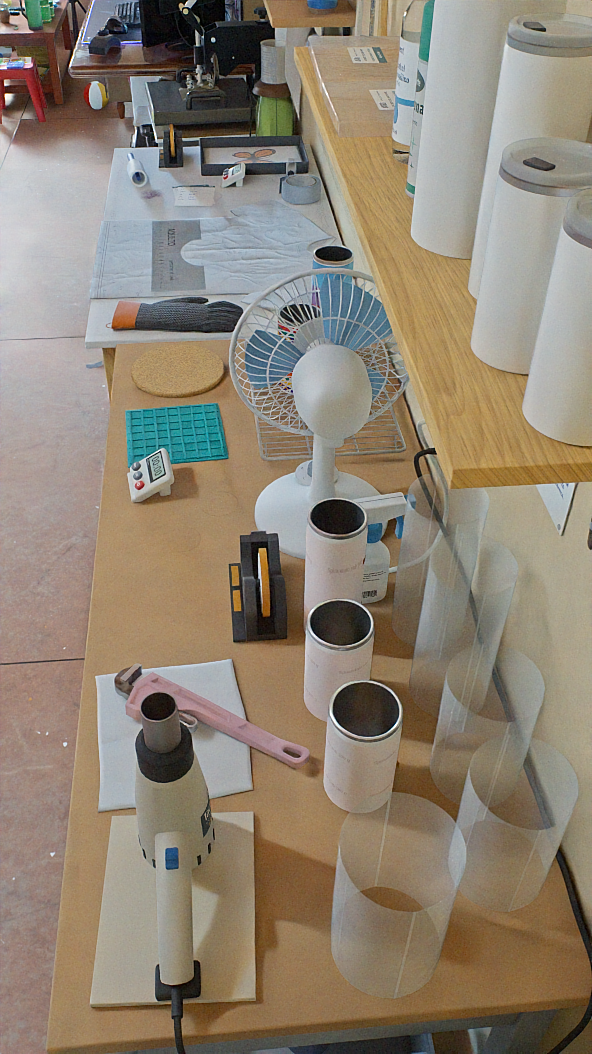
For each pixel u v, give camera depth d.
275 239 2.277
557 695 0.978
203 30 3.125
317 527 1.133
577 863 0.946
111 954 0.886
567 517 0.921
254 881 0.952
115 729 1.093
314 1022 0.849
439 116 0.776
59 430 3.016
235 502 1.423
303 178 2.501
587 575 0.879
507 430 0.634
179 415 1.594
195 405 1.618
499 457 0.610
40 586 2.463
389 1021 0.861
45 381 3.243
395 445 1.535
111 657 1.182
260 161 2.687
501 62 0.726
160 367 1.707
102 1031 0.841
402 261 0.837
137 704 1.091
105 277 2.109
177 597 1.265
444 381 0.681
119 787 1.033
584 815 0.920
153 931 0.904
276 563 1.262
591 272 0.542
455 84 0.749
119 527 1.376
